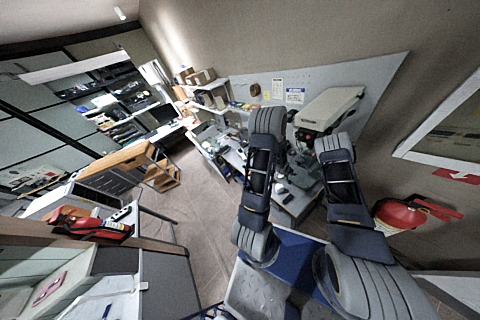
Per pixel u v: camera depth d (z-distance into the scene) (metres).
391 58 0.522
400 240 1.045
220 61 1.343
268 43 0.851
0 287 0.729
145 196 2.726
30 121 2.440
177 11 1.423
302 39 0.703
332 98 0.626
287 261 0.444
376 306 0.233
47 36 2.157
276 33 0.782
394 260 0.267
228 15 0.964
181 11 1.369
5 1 1.395
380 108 0.638
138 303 0.845
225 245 1.588
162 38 2.186
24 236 0.676
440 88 0.506
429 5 0.443
